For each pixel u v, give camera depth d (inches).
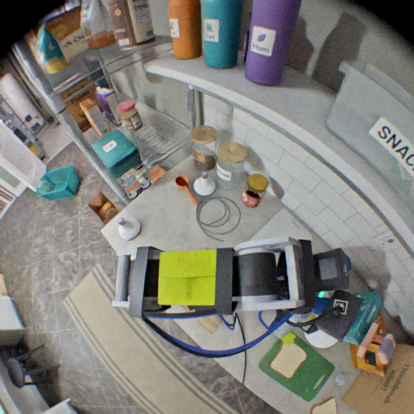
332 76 8.93
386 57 4.53
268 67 7.56
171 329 53.48
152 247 8.64
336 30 5.39
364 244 18.74
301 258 8.14
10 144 44.61
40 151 69.91
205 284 7.88
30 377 42.71
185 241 24.68
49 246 61.00
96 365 48.31
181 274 8.14
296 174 20.42
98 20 9.06
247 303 7.69
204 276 7.99
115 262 59.65
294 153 18.24
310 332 11.14
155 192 27.04
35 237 62.19
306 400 17.68
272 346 20.61
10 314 44.63
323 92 9.35
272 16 4.40
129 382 47.19
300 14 5.78
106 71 27.66
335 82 9.18
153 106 31.37
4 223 64.66
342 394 17.79
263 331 21.21
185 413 44.51
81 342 50.45
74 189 69.26
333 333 7.63
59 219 64.84
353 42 5.38
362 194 7.53
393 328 20.40
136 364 49.34
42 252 60.12
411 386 9.36
